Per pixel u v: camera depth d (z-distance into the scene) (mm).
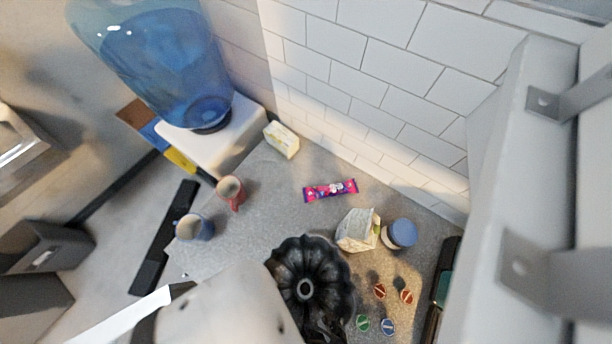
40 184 1212
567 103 183
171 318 148
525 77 213
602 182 127
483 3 257
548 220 144
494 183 160
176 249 616
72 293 1318
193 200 1593
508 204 149
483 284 126
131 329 151
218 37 682
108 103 1304
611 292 97
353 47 407
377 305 549
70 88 1124
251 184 715
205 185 1667
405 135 498
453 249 550
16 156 828
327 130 689
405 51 354
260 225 649
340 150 736
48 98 1072
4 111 936
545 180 158
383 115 493
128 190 1648
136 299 1302
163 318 150
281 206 677
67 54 1054
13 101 979
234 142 724
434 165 516
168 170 1732
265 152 776
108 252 1432
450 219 650
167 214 1477
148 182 1680
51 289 1245
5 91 946
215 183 954
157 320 149
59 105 1119
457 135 415
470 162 266
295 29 458
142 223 1525
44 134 963
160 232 1418
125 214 1557
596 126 150
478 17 269
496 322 117
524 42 247
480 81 322
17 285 1131
